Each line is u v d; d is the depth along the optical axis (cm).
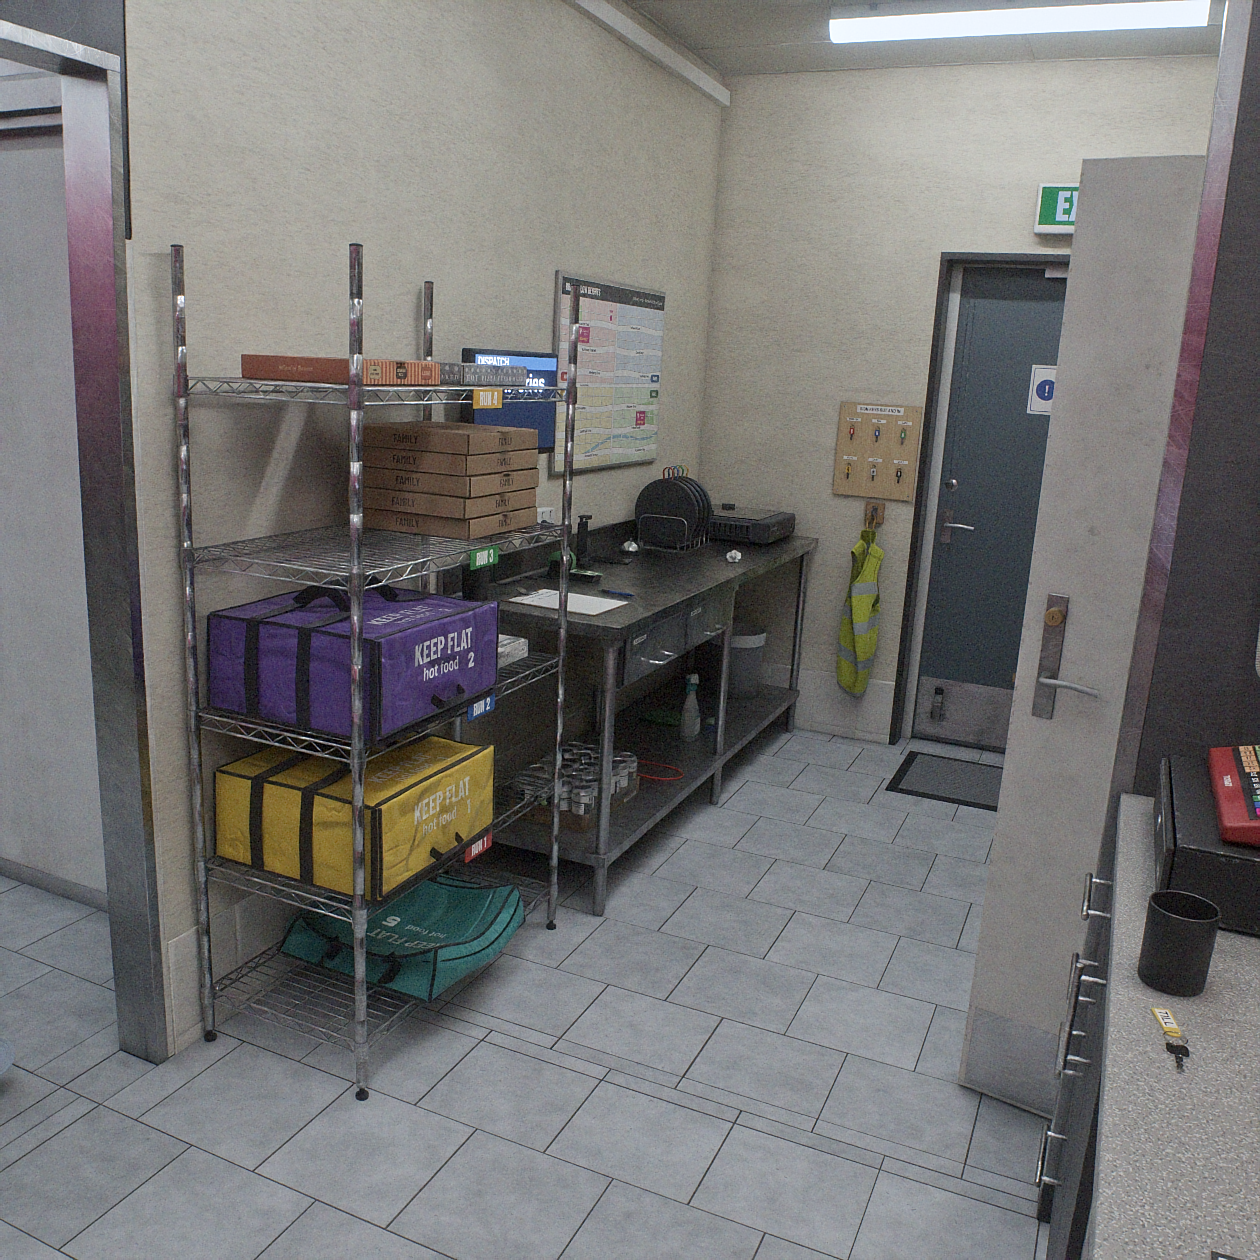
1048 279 451.4
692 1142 235.8
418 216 295.0
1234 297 174.2
